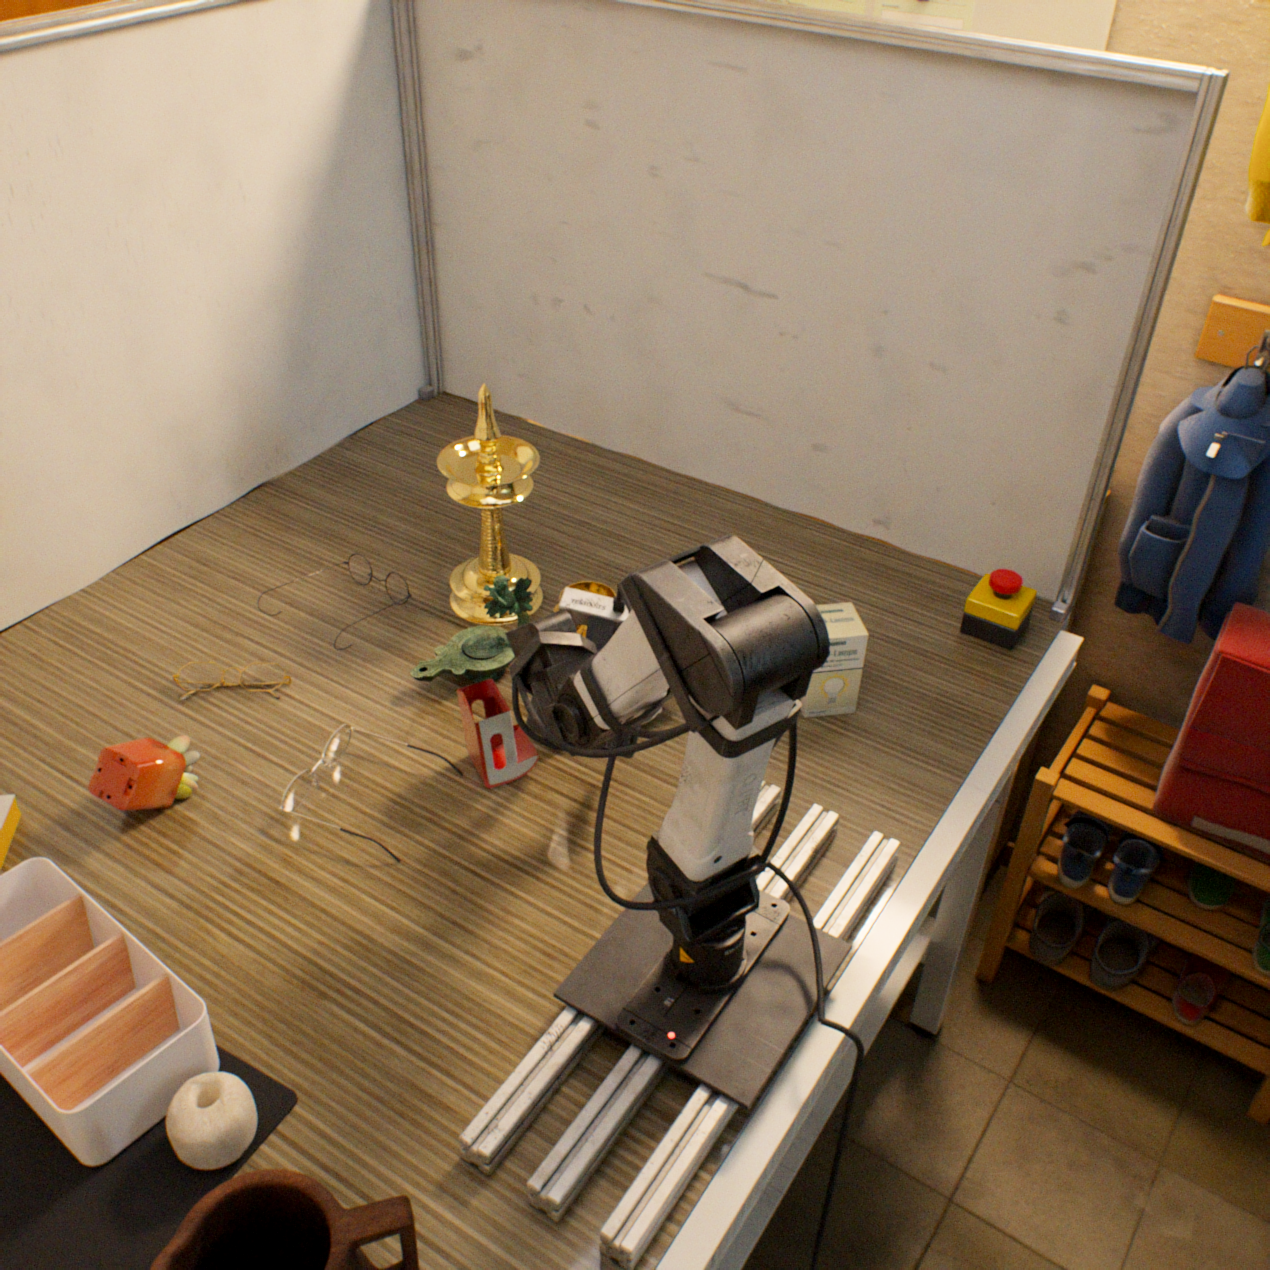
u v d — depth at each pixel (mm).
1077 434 1501
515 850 1267
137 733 1395
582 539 1728
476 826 1293
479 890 1225
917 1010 2110
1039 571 1624
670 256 1694
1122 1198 1916
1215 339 1727
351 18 1664
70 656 1501
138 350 1565
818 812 1277
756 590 876
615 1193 982
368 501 1796
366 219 1816
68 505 1552
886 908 1221
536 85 1674
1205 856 1838
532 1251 945
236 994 1123
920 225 1481
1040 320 1454
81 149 1405
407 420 1994
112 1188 975
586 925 1193
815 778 1360
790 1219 1880
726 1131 1026
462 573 1586
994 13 1689
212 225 1595
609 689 1018
